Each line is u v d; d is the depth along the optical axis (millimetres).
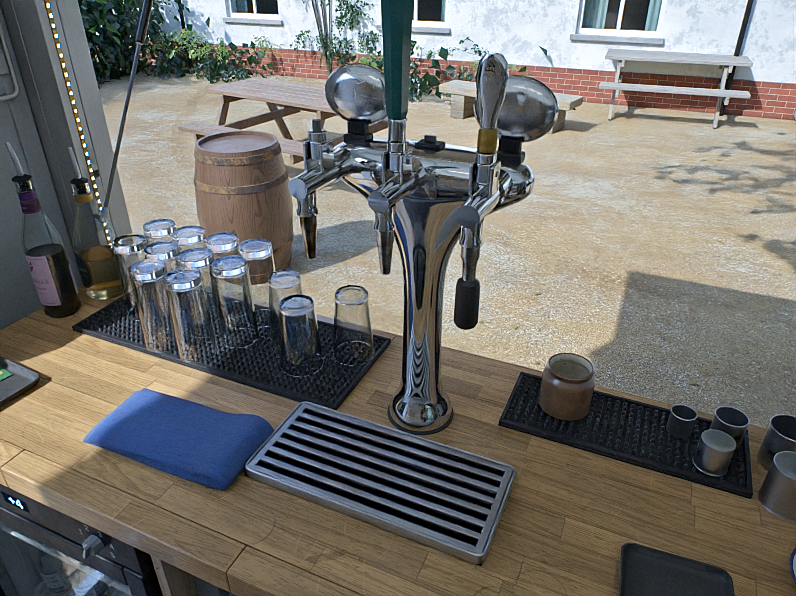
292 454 812
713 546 706
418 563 688
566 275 4157
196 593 875
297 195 654
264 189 3732
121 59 9962
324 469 789
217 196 3699
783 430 821
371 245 4585
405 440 837
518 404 920
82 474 806
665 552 683
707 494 773
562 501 764
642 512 748
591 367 869
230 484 790
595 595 653
